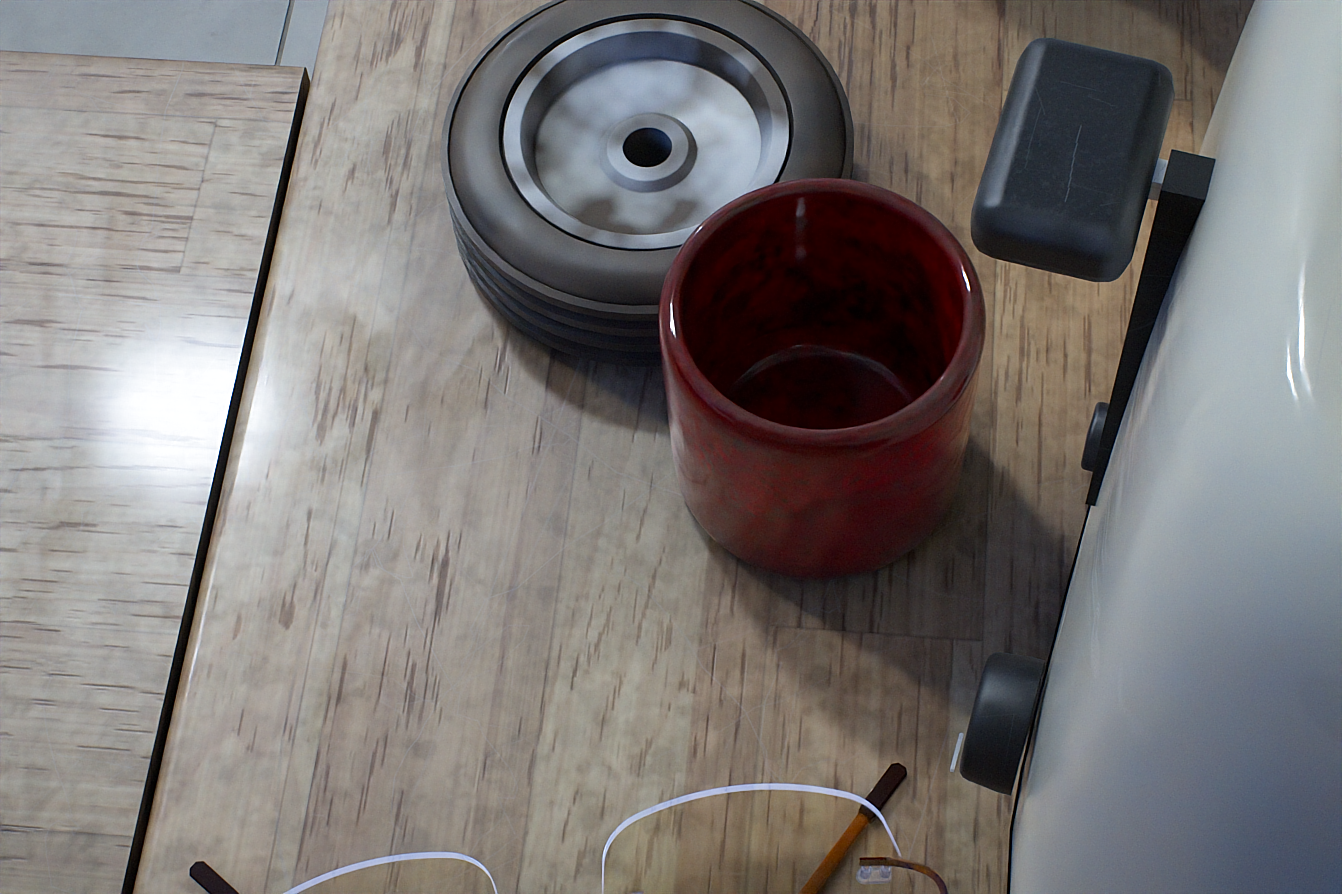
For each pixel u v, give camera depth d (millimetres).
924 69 523
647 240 470
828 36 529
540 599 461
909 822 436
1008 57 524
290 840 438
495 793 441
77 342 495
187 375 490
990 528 466
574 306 467
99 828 440
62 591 465
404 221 507
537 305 474
